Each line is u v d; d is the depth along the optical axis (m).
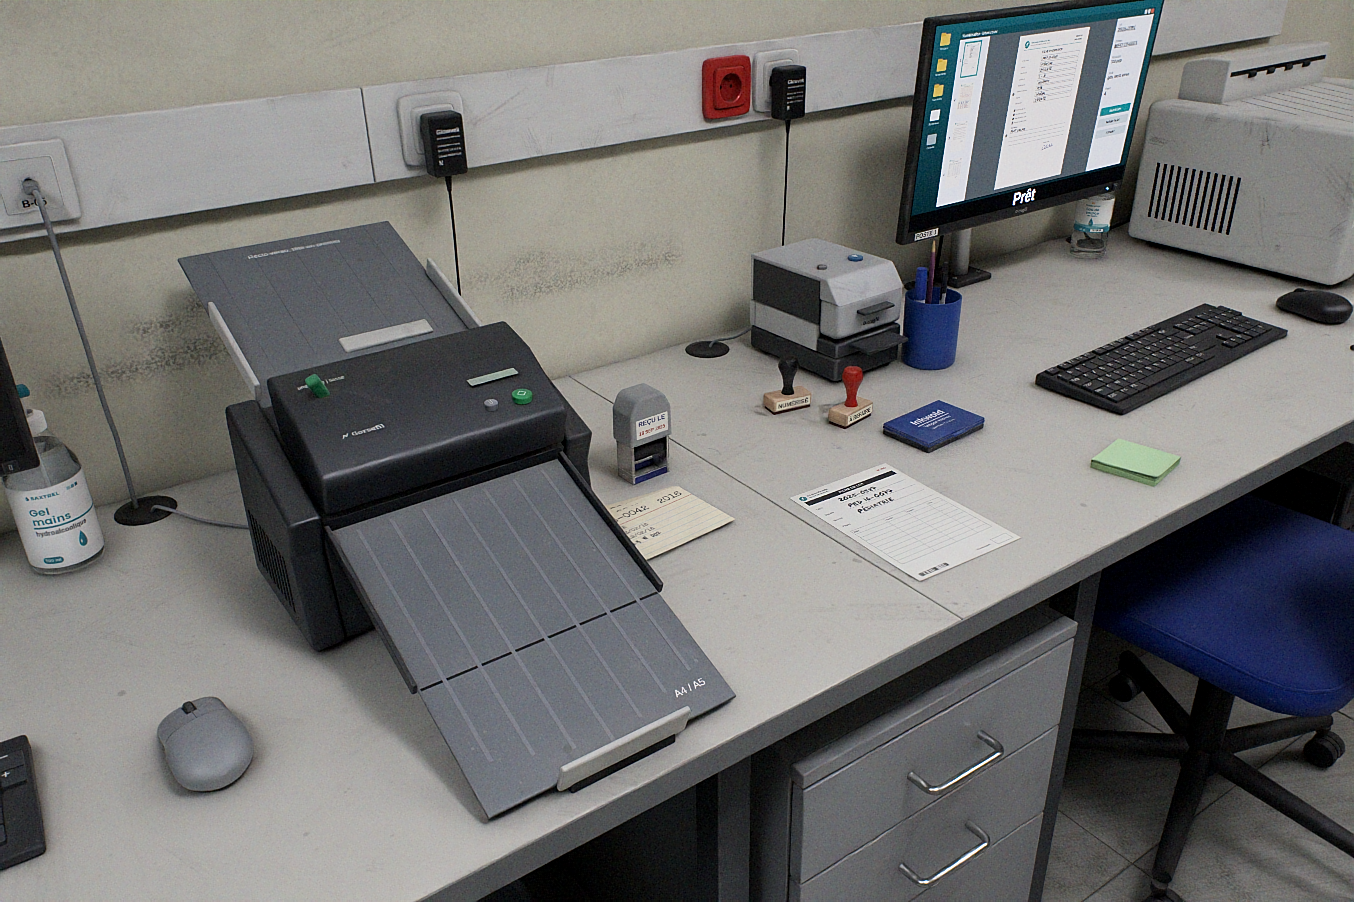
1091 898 1.663
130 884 0.794
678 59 1.507
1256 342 1.629
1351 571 1.593
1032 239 2.133
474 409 1.036
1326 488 2.050
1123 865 1.717
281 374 1.106
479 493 1.058
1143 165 2.043
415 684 0.886
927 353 1.580
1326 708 1.395
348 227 1.350
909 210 1.648
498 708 0.894
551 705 0.904
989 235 2.055
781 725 0.947
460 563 0.993
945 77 1.570
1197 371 1.540
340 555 0.965
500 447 1.046
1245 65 1.969
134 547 1.206
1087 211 1.988
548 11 1.396
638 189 1.571
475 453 1.031
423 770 0.889
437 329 1.200
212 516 1.263
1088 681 2.110
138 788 0.879
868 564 1.143
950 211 1.701
